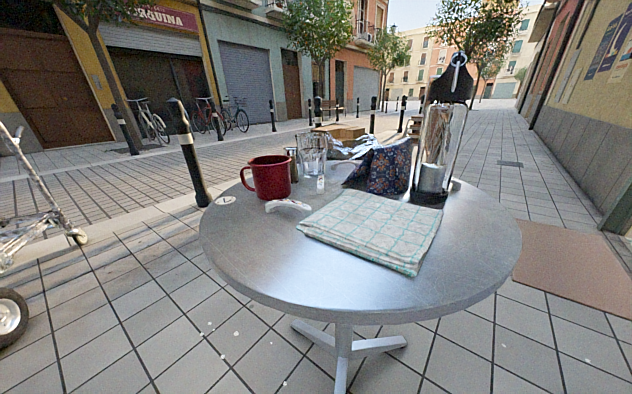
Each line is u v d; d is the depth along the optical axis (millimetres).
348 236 305
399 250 274
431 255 285
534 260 1289
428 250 295
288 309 233
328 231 320
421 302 221
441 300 222
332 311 218
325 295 232
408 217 348
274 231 349
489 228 339
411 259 252
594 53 3179
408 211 366
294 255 294
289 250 304
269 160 487
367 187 463
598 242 1425
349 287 241
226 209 426
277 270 268
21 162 1259
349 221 342
